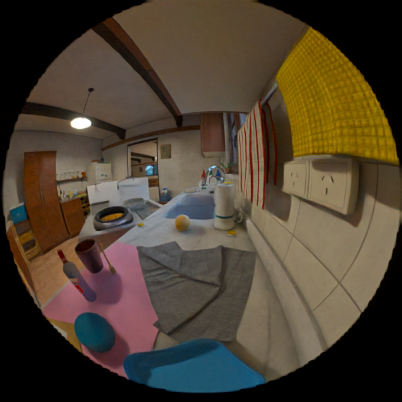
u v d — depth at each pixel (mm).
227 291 206
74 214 1455
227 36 59
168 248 390
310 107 56
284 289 142
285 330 60
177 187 2662
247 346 56
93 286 142
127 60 401
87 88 519
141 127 2440
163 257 332
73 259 820
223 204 509
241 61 127
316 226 117
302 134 82
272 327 82
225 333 96
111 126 1907
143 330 86
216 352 54
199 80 213
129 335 61
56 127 695
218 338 86
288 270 166
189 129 2354
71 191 1583
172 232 519
